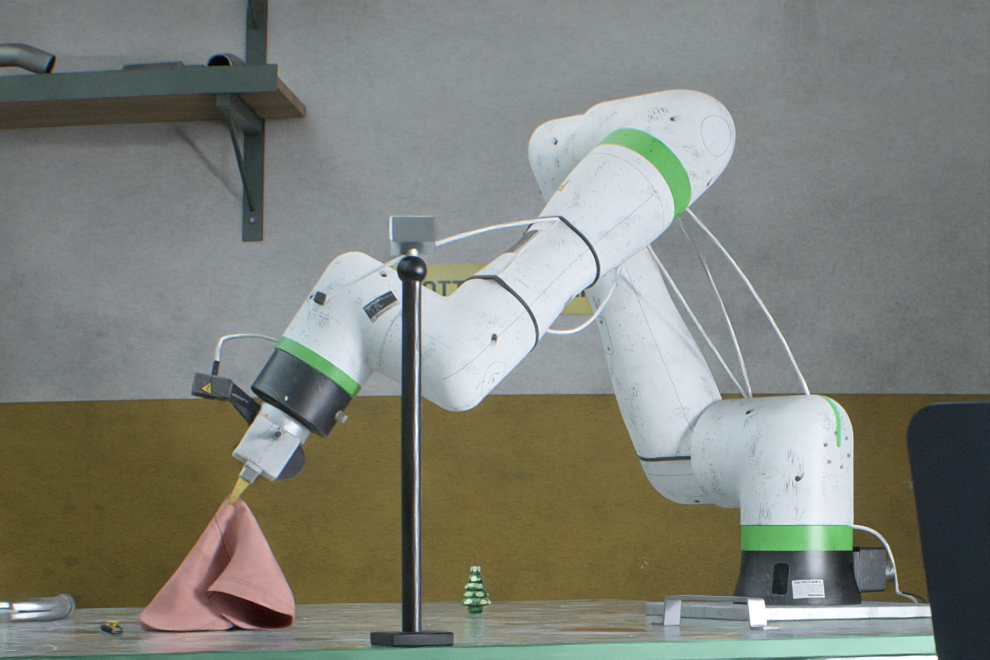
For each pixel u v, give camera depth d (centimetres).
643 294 303.2
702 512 470.9
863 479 471.1
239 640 236.8
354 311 262.5
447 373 259.7
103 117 456.2
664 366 305.6
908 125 467.9
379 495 469.5
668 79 466.6
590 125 289.5
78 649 218.5
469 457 469.5
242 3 464.2
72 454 467.9
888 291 469.4
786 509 297.1
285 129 465.6
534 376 468.9
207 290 466.9
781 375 469.8
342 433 468.8
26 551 468.7
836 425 298.2
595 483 470.2
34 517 468.4
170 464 468.4
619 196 274.0
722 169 286.4
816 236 468.6
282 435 261.3
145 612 262.3
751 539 300.1
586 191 273.6
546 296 267.4
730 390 469.8
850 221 468.6
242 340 467.5
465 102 466.0
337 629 264.2
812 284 469.1
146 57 464.3
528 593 471.0
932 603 97.6
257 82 431.1
